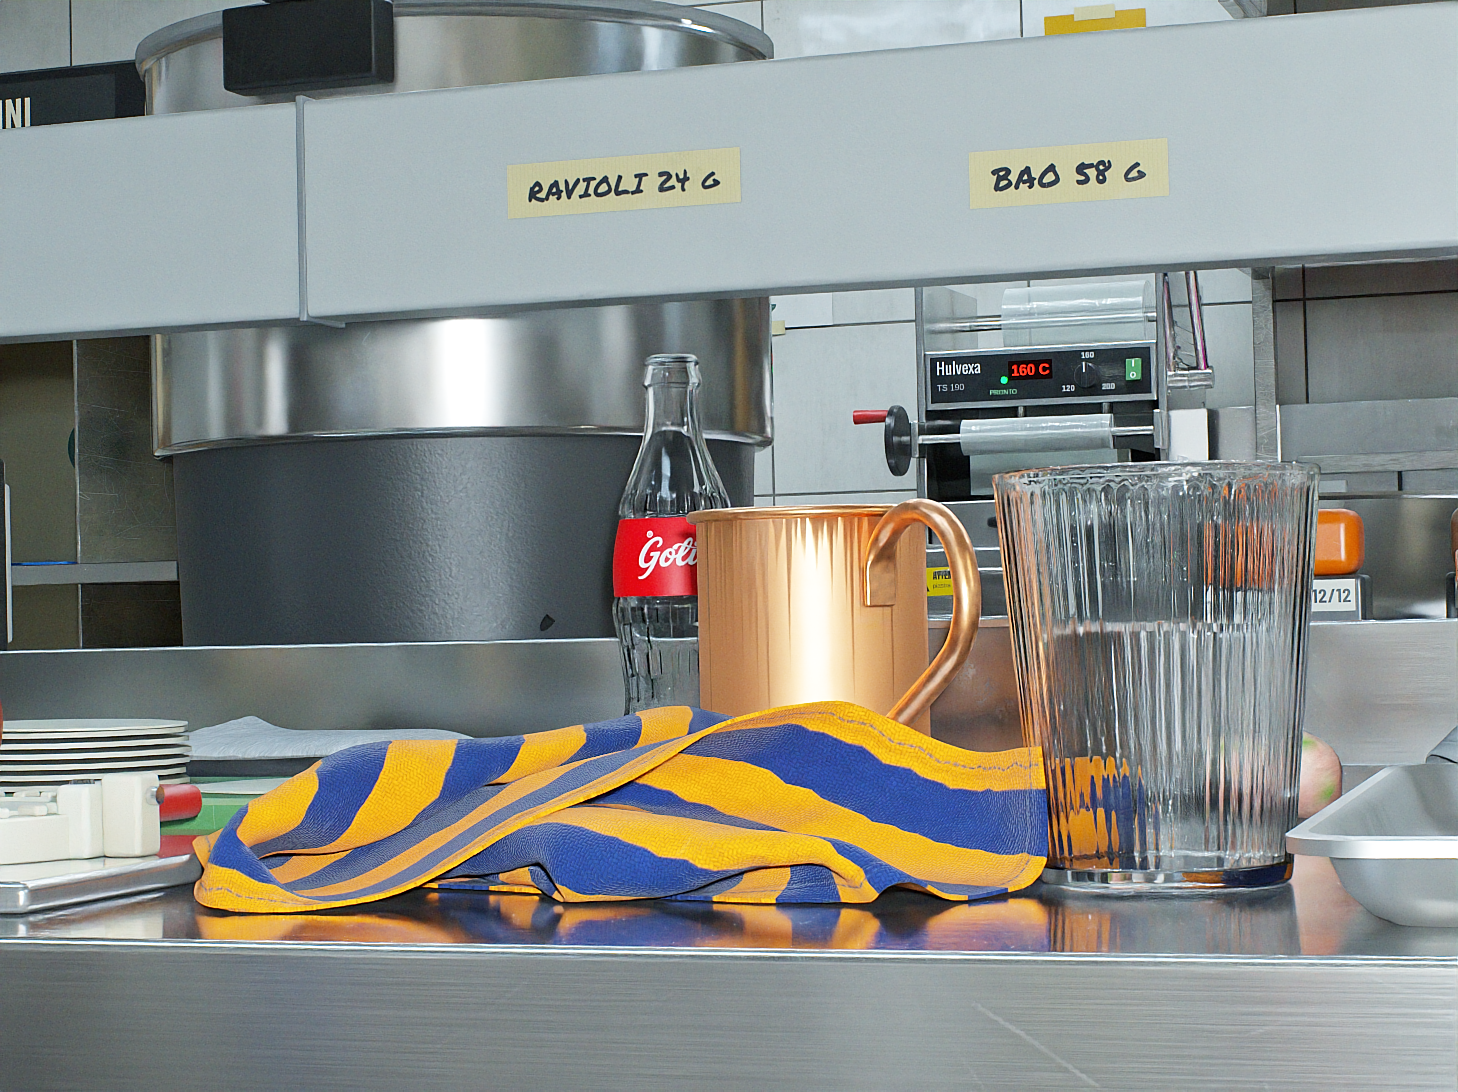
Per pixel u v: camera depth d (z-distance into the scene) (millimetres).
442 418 1549
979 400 3980
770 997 601
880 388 4417
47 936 660
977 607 900
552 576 1573
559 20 1567
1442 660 1222
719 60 1639
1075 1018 580
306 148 1363
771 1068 601
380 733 1231
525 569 1568
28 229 1411
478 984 622
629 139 1311
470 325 1551
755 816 758
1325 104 1211
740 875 717
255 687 1402
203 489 1631
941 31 4393
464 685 1366
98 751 1038
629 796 775
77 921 693
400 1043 628
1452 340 4144
